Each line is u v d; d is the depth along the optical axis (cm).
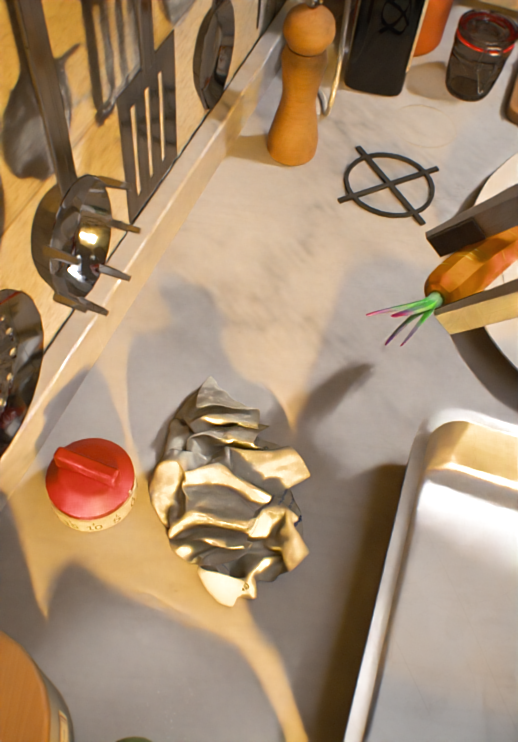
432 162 77.8
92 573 50.9
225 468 50.9
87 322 56.5
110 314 59.6
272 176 74.5
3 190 42.2
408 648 49.7
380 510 55.4
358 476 56.8
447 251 48.2
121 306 61.4
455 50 80.5
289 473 54.5
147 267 64.2
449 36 91.2
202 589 51.0
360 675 43.1
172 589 50.8
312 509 54.9
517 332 63.0
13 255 45.9
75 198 37.5
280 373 61.4
